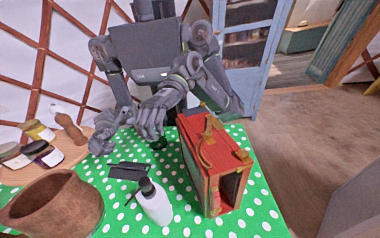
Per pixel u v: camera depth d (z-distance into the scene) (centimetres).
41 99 131.1
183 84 32.4
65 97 137.6
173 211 41.3
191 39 54.3
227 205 38.0
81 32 129.9
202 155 27.4
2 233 33.0
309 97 206.7
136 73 63.7
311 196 110.1
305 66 287.5
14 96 121.3
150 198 33.2
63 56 129.2
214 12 118.7
